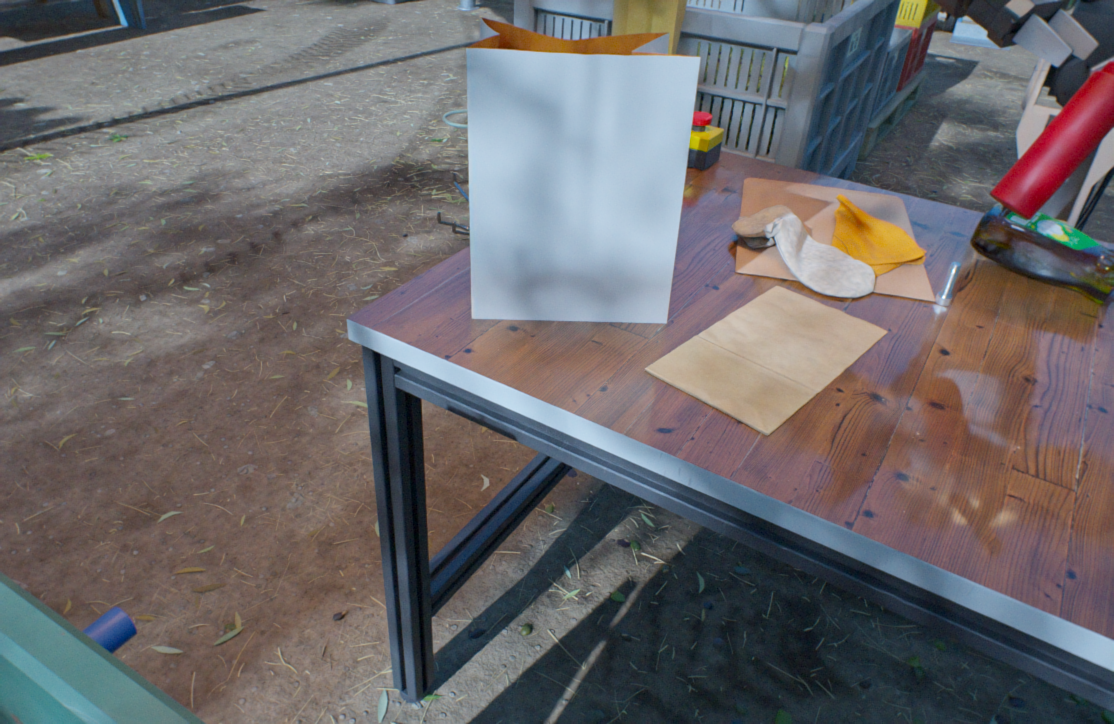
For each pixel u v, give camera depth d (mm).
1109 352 952
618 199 876
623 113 824
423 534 1152
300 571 1559
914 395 863
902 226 1218
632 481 824
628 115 826
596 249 909
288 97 3996
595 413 814
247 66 4418
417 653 1264
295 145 3454
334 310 2355
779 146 2402
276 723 1301
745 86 2397
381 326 932
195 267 2535
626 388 852
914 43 3850
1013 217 1080
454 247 2722
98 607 1471
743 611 1524
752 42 2299
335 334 2251
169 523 1648
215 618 1462
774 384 865
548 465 1500
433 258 2651
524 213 884
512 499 1438
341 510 1697
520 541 1646
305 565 1572
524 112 823
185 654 1399
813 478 747
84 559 1561
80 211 2829
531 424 867
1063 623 626
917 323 989
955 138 3898
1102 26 1231
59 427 1876
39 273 2461
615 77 803
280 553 1595
